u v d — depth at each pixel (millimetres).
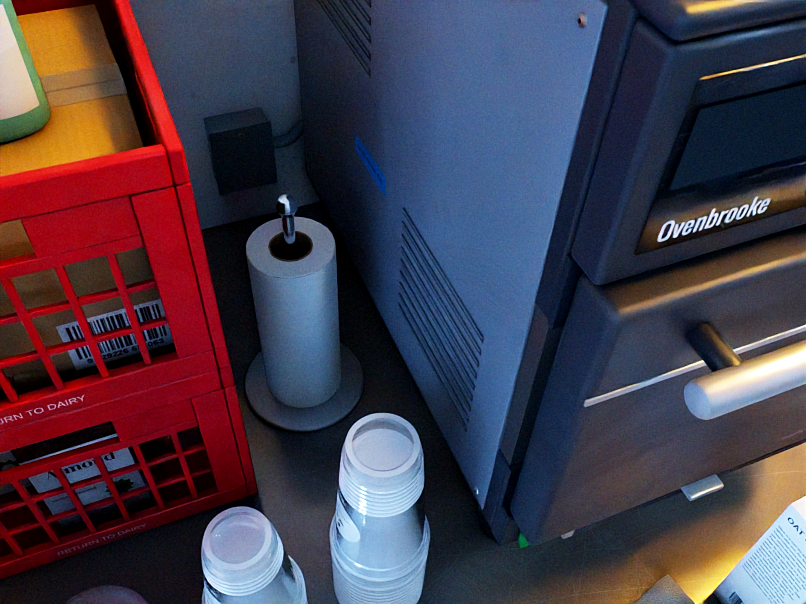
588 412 512
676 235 434
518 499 659
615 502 665
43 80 618
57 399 621
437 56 562
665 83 346
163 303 592
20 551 760
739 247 481
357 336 1023
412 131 651
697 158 388
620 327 445
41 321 595
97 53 648
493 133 510
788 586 694
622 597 800
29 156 553
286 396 916
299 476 881
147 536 827
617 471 612
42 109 563
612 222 411
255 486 839
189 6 908
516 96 468
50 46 653
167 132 510
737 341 522
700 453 659
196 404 696
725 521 862
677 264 469
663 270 465
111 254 542
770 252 479
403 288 795
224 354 662
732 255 476
